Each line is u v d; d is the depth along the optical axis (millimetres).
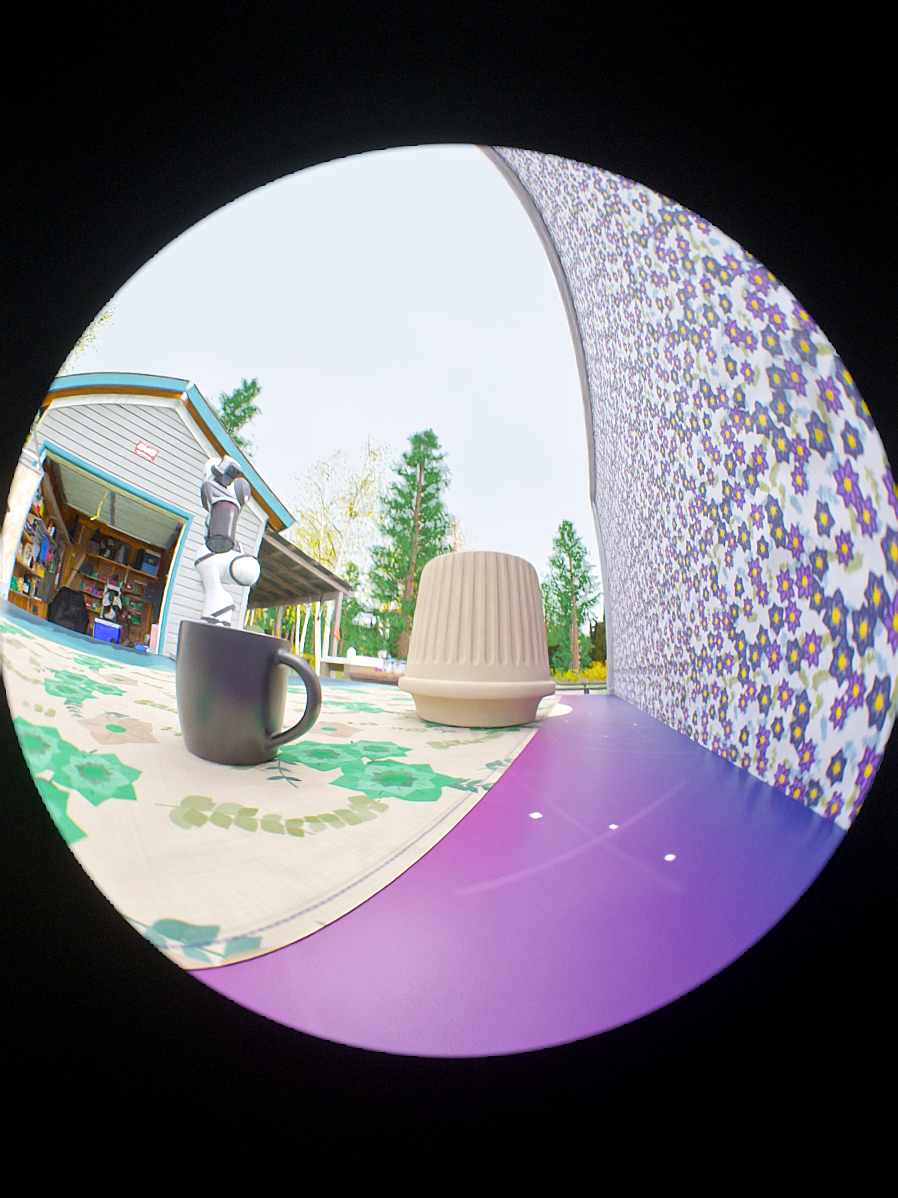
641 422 245
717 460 116
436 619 368
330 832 80
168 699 188
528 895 50
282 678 155
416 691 341
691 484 168
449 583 375
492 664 328
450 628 355
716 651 153
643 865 50
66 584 1493
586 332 303
